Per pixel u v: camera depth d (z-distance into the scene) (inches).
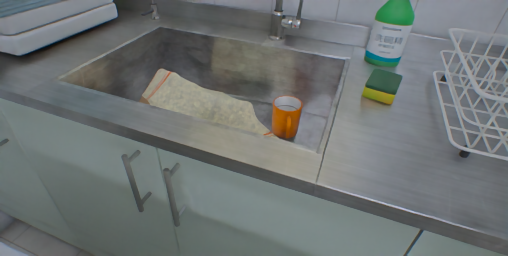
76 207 35.36
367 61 30.86
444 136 21.18
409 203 16.24
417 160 19.07
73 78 27.86
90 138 25.26
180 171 23.00
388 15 27.49
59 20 31.72
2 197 44.31
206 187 22.91
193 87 31.91
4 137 31.82
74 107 22.80
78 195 33.10
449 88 25.20
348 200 17.05
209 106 31.76
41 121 26.81
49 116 25.78
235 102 33.83
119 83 33.73
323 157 19.09
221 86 39.85
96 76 30.38
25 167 34.34
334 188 17.00
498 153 19.83
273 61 34.90
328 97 34.86
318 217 20.04
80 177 30.30
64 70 27.65
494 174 18.22
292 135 32.76
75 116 22.77
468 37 30.34
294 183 17.91
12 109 27.60
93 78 30.08
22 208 43.66
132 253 37.01
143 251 35.24
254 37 35.79
